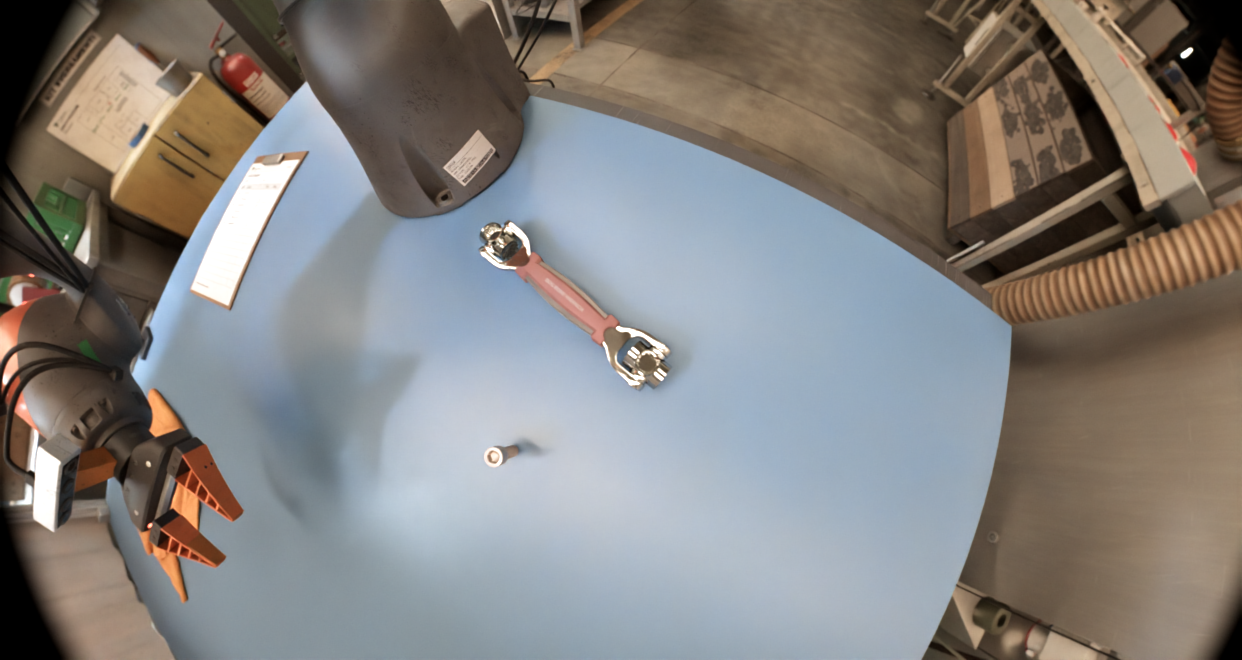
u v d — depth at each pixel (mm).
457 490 283
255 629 216
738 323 323
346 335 319
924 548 263
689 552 272
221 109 532
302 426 292
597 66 1386
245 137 658
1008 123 853
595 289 332
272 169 392
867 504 278
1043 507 394
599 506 282
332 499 273
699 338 320
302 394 301
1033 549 371
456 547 269
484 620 251
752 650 244
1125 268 267
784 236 348
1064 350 474
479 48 290
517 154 376
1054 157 622
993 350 317
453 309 327
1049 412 469
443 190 350
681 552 272
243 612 221
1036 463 455
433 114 261
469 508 279
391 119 239
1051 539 344
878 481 284
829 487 284
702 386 309
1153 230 1366
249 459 278
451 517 276
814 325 323
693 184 363
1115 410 311
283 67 789
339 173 382
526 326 322
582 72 1374
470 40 272
